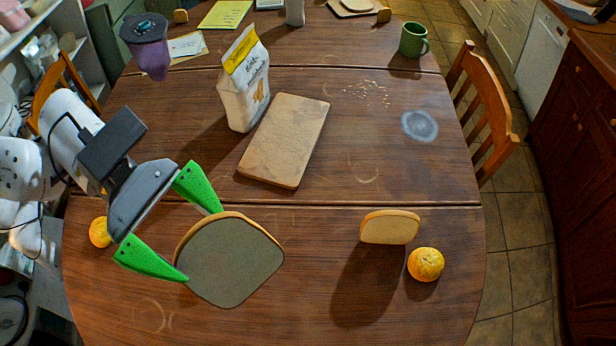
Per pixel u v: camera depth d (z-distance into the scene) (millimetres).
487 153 1730
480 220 696
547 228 1452
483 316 1242
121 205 318
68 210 714
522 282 1306
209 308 604
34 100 802
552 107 1393
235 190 749
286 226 700
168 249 670
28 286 869
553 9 1170
